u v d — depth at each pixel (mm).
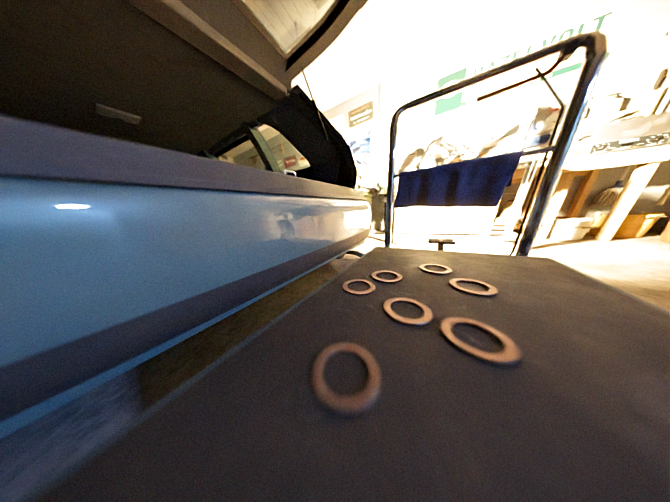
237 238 279
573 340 179
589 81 334
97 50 615
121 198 175
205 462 107
